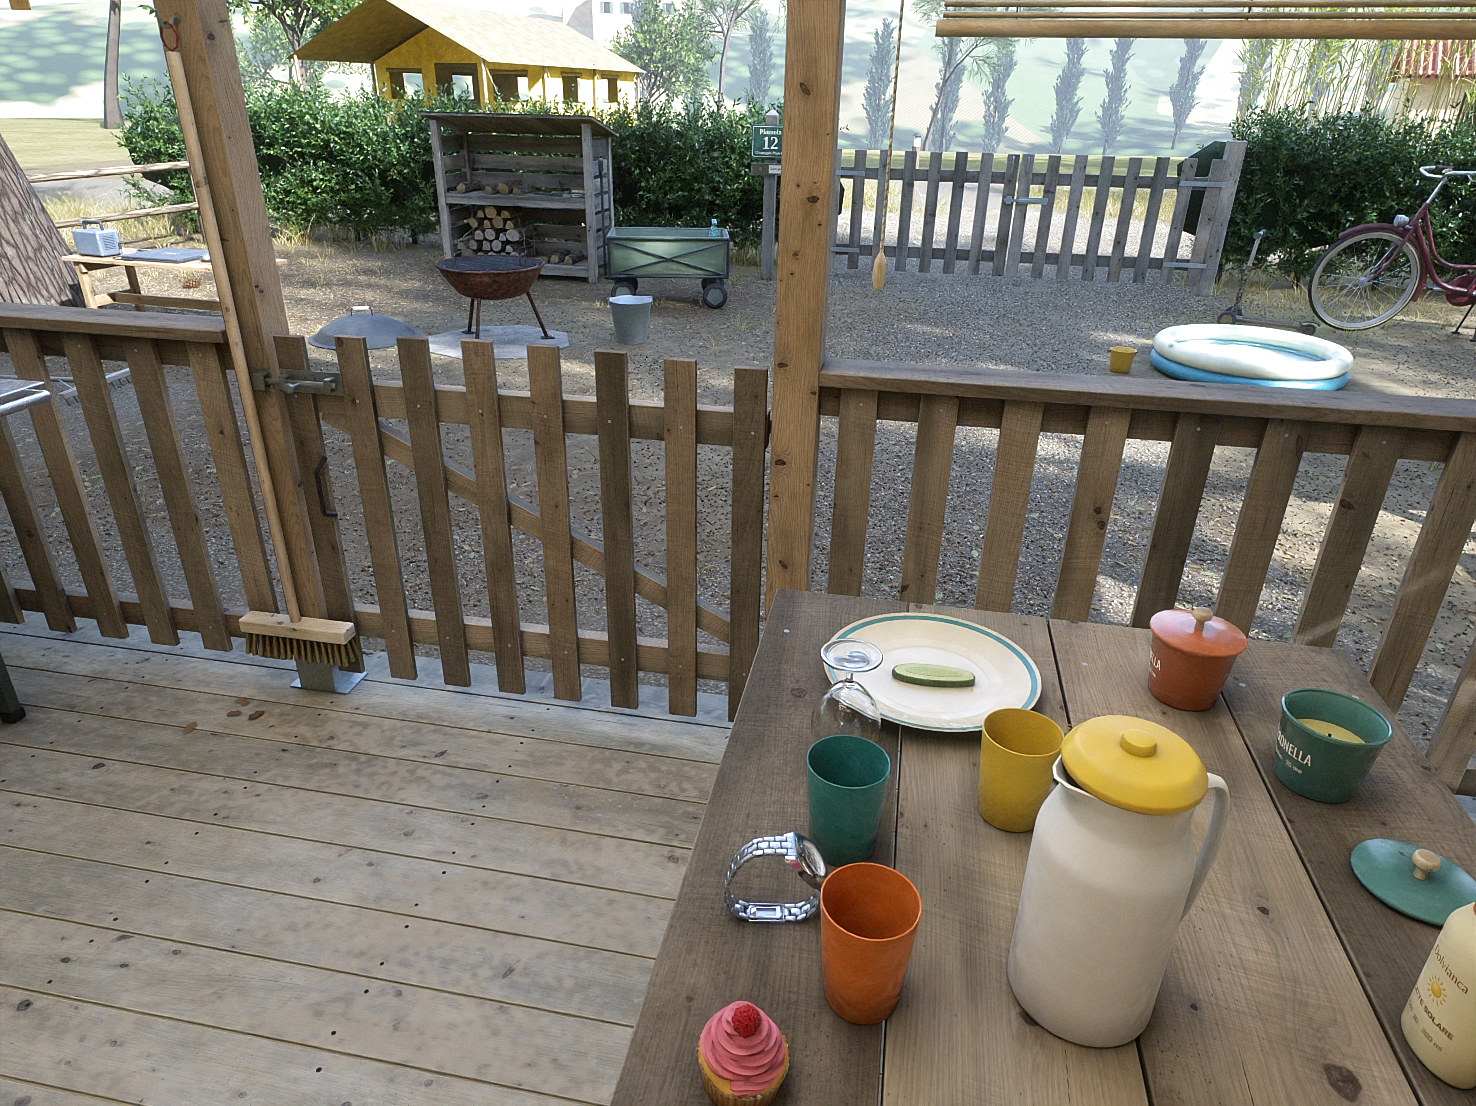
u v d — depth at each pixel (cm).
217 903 176.6
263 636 233.3
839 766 89.3
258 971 163.2
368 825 195.9
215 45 178.5
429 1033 153.1
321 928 171.7
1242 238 778.2
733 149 813.8
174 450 217.2
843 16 158.3
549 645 223.0
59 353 214.0
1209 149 770.2
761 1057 64.3
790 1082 67.6
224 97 182.0
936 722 104.7
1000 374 179.2
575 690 224.9
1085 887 64.8
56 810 198.4
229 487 218.7
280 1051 149.8
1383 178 739.9
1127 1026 69.4
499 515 208.1
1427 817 94.2
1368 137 716.6
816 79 158.4
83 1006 156.6
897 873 72.5
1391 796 97.0
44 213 603.3
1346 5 140.0
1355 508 172.0
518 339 580.1
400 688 240.8
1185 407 168.1
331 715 229.9
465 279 533.0
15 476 229.5
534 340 578.6
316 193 914.7
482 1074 146.9
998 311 687.9
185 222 952.3
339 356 198.9
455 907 176.7
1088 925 65.7
